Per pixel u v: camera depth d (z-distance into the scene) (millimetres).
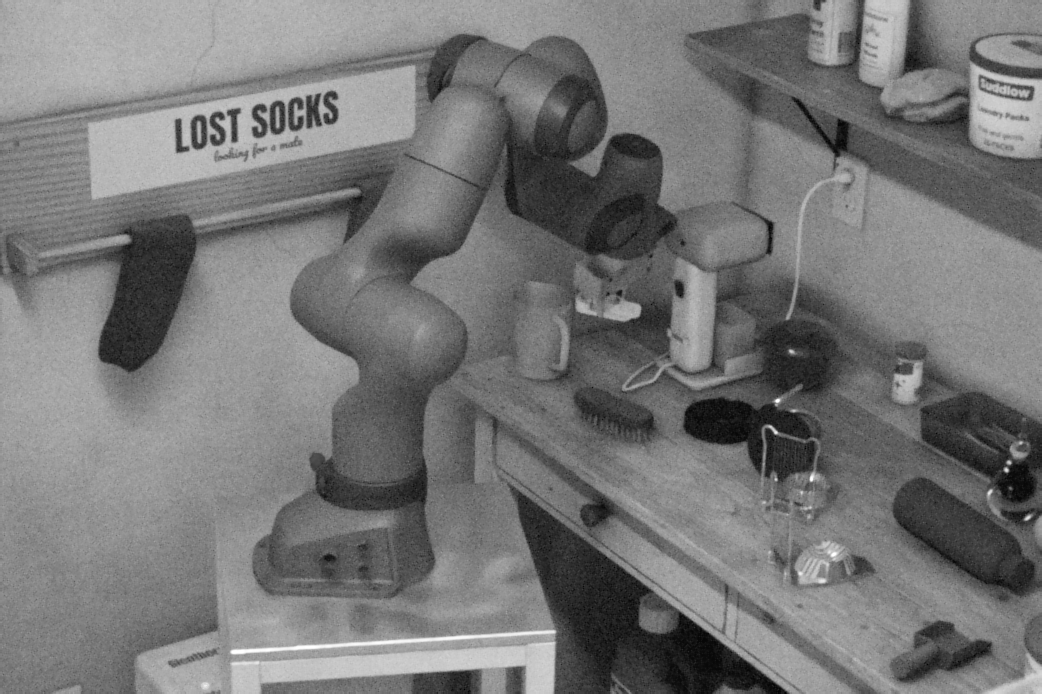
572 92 3009
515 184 3428
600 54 3795
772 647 3234
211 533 3728
